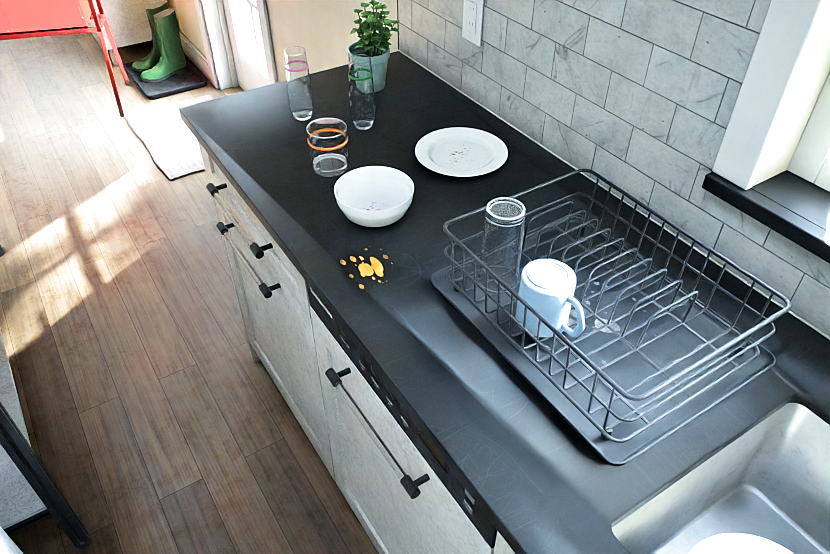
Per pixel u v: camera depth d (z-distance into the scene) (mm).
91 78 3784
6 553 834
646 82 1172
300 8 2355
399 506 1324
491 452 893
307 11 2313
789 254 1056
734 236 1132
